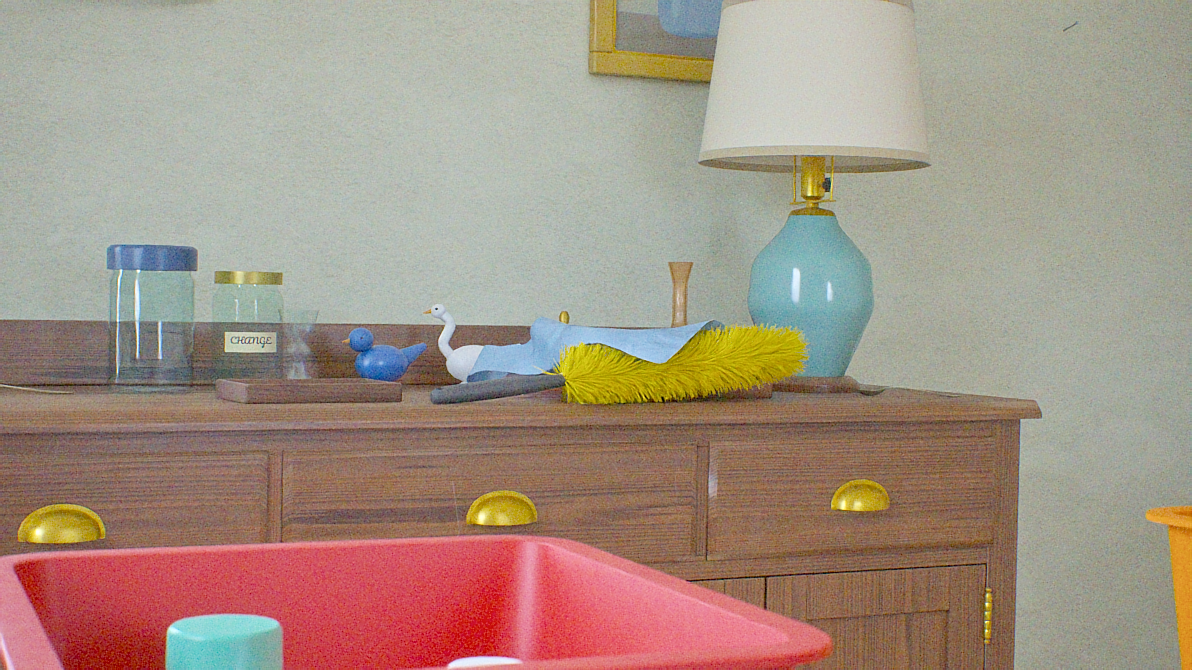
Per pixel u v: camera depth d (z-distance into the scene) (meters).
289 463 1.894
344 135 2.416
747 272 2.691
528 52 2.528
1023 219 2.910
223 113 2.345
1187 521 0.952
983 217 2.876
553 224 2.552
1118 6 2.981
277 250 2.381
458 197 2.489
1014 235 2.903
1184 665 0.981
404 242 2.457
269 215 2.375
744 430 2.140
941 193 2.839
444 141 2.478
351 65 2.417
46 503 1.786
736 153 2.343
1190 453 3.079
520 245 2.531
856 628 2.226
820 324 2.381
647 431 2.084
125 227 2.295
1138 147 3.009
